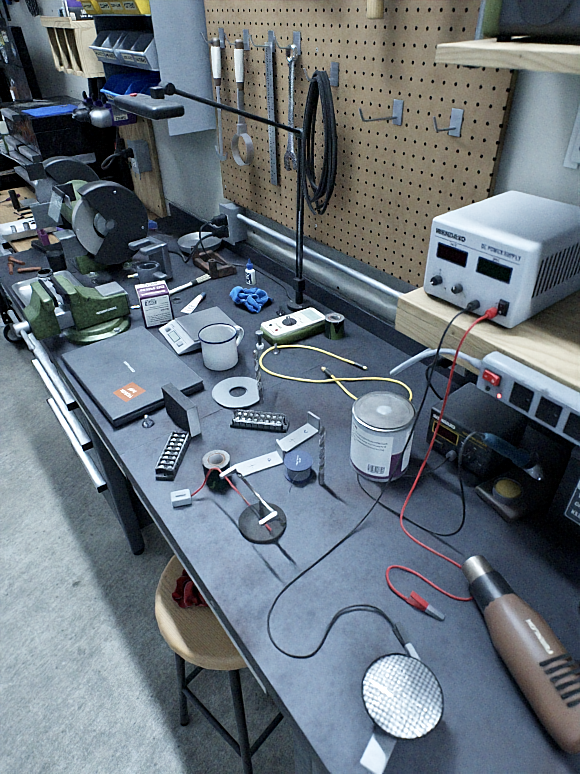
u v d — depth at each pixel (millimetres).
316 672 665
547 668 596
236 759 1378
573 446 962
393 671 598
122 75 1733
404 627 709
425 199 1020
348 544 819
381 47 972
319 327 1319
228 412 1087
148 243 1554
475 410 929
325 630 705
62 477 2214
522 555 794
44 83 2887
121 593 1773
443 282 785
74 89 2521
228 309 1447
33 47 2805
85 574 1836
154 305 1341
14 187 2660
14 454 2335
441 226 749
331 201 1250
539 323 751
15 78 2800
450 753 591
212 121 1549
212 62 1380
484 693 640
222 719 1455
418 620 717
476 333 733
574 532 804
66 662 1592
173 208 2042
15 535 1979
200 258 1692
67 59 1884
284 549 814
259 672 685
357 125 1092
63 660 1597
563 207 774
